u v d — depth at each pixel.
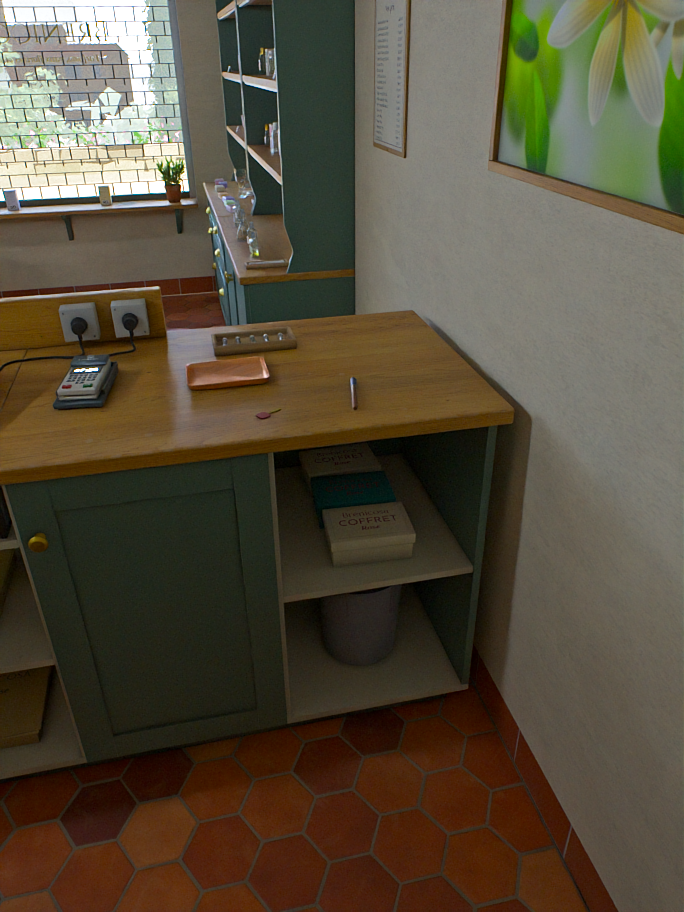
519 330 1.427
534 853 1.544
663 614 1.072
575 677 1.373
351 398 1.451
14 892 1.488
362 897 1.468
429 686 1.816
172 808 1.649
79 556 1.364
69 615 1.417
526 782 1.680
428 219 1.866
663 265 0.975
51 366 1.629
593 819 1.372
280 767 1.740
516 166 1.338
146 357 1.669
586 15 1.068
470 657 1.774
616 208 1.035
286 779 1.711
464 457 1.598
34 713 1.716
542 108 1.225
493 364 1.572
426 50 1.734
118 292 1.712
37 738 1.676
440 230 1.790
